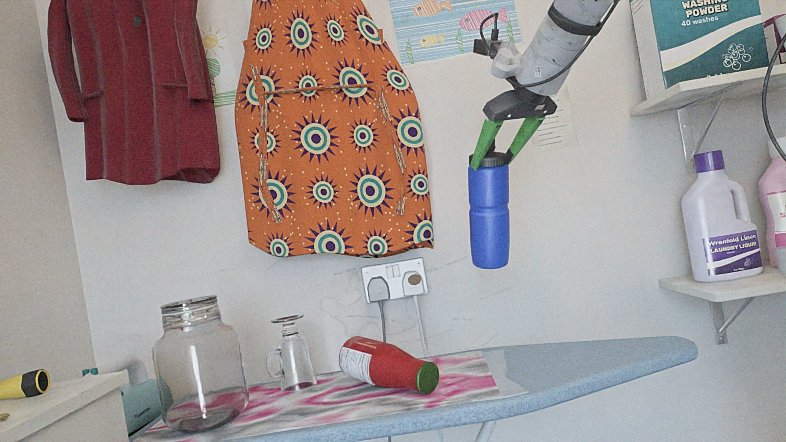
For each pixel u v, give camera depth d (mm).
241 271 1322
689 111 1277
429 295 1303
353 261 1310
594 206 1286
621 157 1283
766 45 1170
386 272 1272
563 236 1290
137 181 1221
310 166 1241
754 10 1127
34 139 1254
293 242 1250
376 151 1234
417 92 1303
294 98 1241
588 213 1287
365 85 1231
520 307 1294
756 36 1127
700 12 1131
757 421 1273
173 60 1224
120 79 1229
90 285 1337
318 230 1242
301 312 1316
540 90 832
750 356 1273
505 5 1292
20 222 1166
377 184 1232
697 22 1131
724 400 1276
